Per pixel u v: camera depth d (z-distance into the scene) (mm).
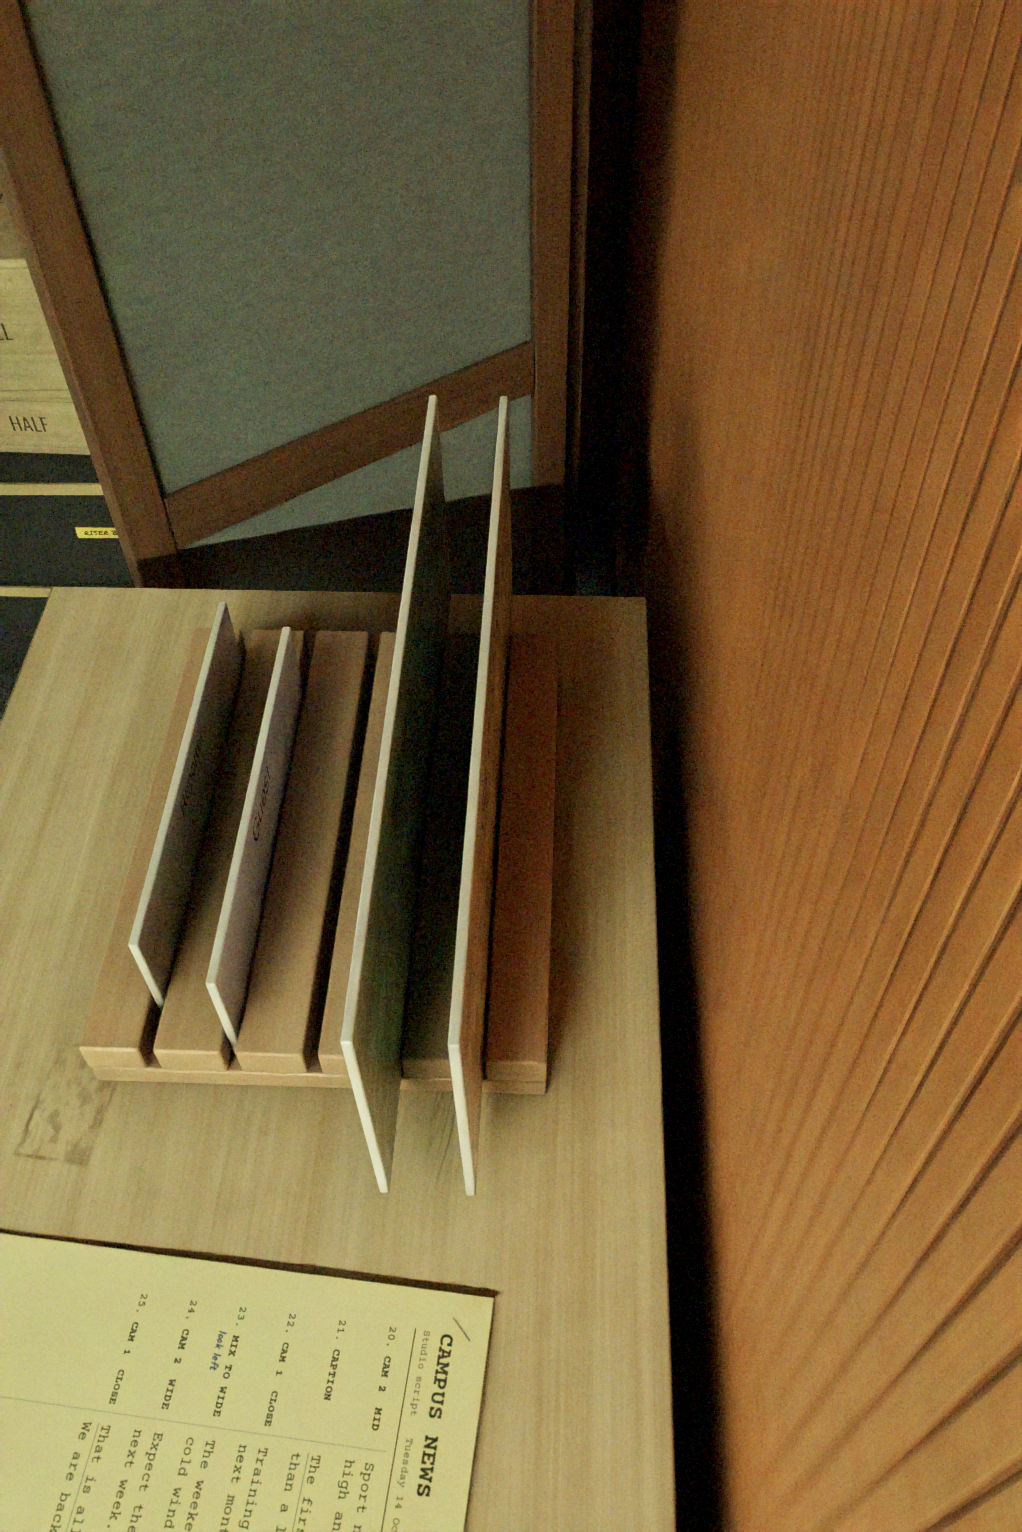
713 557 716
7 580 1940
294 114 833
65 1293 609
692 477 849
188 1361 589
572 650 871
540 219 1001
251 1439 569
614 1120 662
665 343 1124
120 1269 615
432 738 778
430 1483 556
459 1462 561
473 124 918
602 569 2233
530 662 813
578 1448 567
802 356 454
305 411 993
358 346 983
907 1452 290
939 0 291
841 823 373
